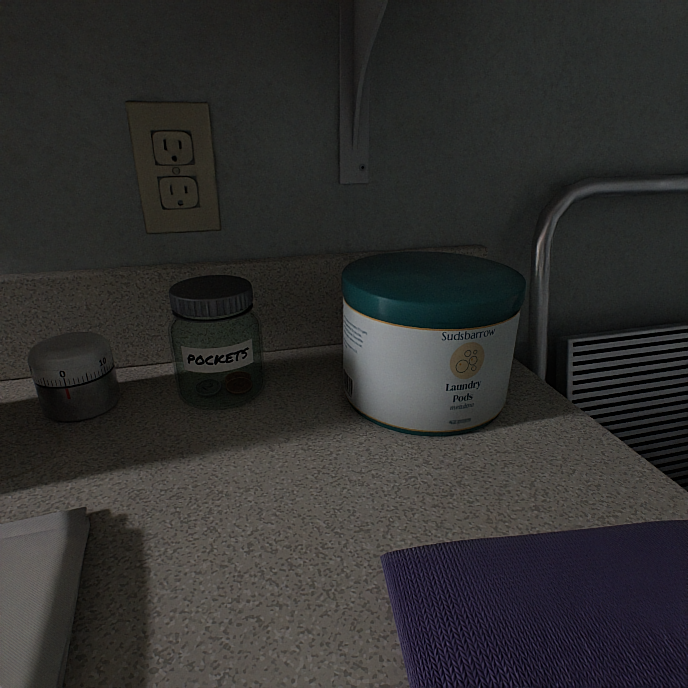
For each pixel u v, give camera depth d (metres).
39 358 0.390
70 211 0.449
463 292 0.364
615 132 0.561
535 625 0.239
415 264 0.432
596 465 0.366
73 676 0.226
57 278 0.450
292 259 0.506
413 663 0.227
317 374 0.491
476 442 0.390
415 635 0.238
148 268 0.473
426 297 0.355
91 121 0.425
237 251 0.503
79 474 0.353
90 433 0.398
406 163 0.512
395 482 0.347
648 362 0.629
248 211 0.490
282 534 0.303
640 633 0.237
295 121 0.468
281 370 0.499
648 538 0.289
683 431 0.664
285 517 0.316
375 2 0.387
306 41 0.444
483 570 0.268
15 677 0.212
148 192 0.455
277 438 0.394
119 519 0.314
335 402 0.444
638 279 0.658
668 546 0.284
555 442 0.391
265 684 0.223
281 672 0.228
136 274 0.467
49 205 0.442
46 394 0.399
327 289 0.524
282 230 0.507
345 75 0.458
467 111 0.507
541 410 0.434
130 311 0.479
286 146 0.475
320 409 0.433
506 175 0.547
